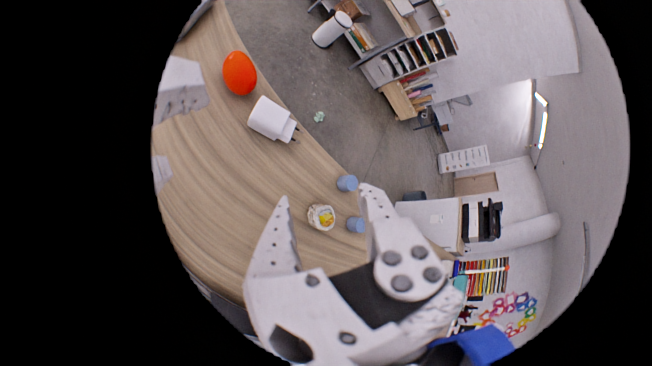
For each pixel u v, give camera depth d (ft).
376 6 4.893
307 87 3.876
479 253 12.568
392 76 6.542
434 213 5.030
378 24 5.605
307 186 0.688
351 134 5.248
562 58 3.050
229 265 0.187
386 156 6.930
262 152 0.512
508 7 3.037
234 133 0.395
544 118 9.740
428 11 4.663
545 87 8.375
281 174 0.578
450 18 4.639
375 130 6.595
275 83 2.938
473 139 18.290
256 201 0.436
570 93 4.677
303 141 0.722
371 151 6.050
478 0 3.472
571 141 5.829
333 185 0.836
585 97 2.942
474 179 20.642
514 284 6.958
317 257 0.594
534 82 10.171
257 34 2.188
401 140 8.634
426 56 5.547
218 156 0.313
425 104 7.872
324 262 0.614
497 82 6.082
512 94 12.352
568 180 6.383
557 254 5.048
